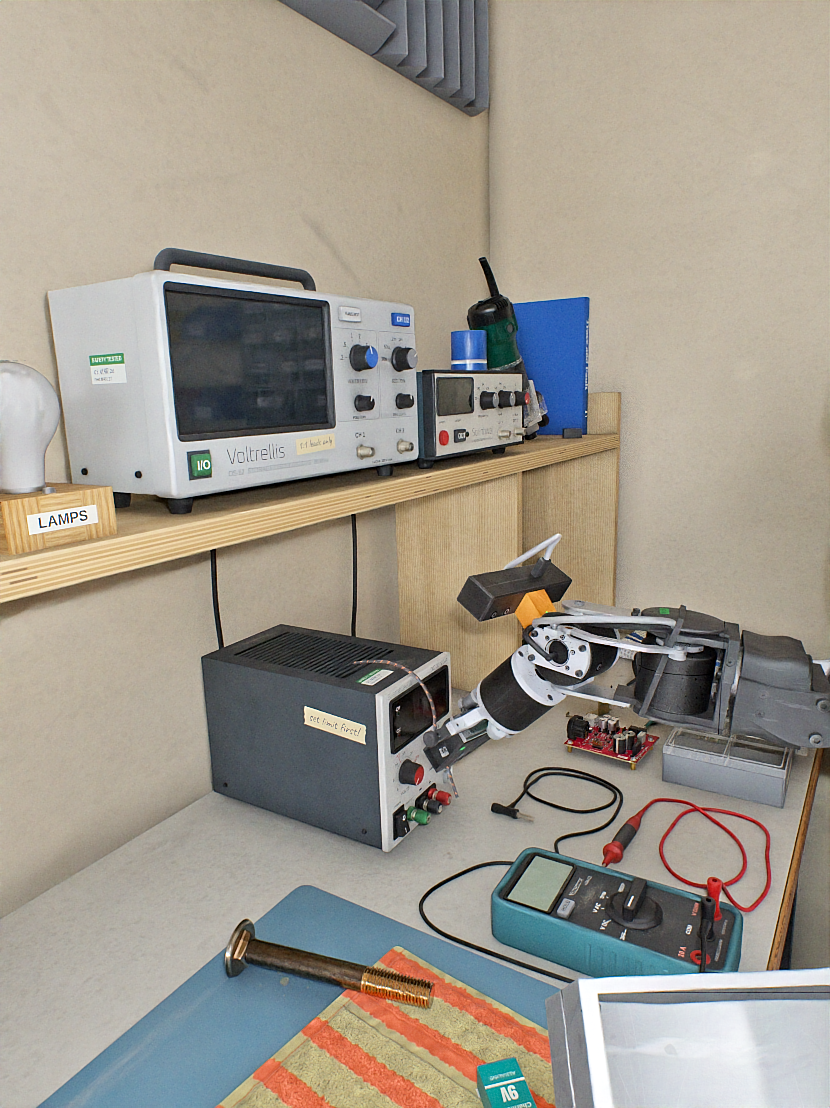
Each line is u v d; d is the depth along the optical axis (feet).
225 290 1.752
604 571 4.385
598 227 4.165
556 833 2.492
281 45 2.937
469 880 2.268
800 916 4.323
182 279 1.644
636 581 4.449
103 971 1.952
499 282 4.537
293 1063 1.641
